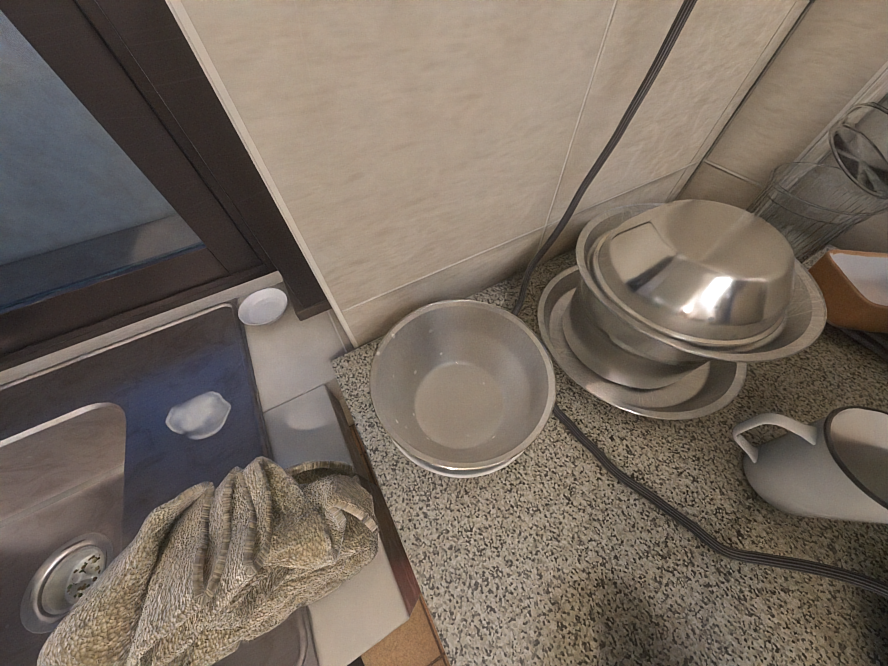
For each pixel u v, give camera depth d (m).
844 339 0.368
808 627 0.228
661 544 0.259
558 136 0.298
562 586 0.246
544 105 0.265
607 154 0.295
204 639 0.209
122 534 0.315
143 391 0.409
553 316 0.400
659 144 0.394
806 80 0.363
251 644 0.265
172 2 0.132
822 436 0.222
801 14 0.351
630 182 0.426
